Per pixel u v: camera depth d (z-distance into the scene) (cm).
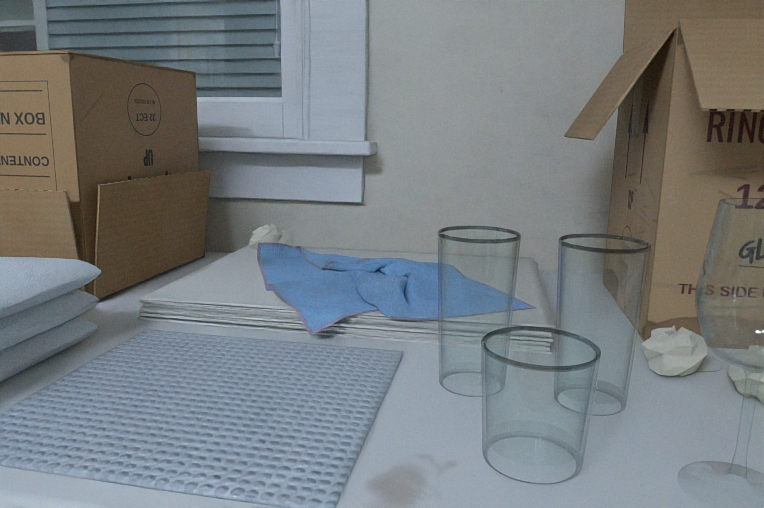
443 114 109.5
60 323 61.8
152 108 91.4
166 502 38.8
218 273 87.0
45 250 77.9
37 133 76.4
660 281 67.7
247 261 94.8
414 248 115.5
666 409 52.8
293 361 62.5
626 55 82.5
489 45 105.7
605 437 47.9
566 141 106.4
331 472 42.6
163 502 38.8
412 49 108.3
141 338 68.4
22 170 77.9
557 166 107.5
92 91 78.1
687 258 66.7
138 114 88.1
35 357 58.1
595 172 106.5
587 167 106.6
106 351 64.3
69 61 73.6
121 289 86.0
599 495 40.3
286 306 71.7
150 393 54.5
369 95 111.3
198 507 38.4
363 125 110.7
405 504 39.1
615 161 90.7
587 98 104.3
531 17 103.4
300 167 114.9
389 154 112.8
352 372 60.0
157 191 90.2
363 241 117.1
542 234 110.4
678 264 67.0
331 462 43.9
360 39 107.7
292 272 87.7
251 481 41.3
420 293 75.0
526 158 108.3
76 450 44.7
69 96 74.4
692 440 47.5
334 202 116.7
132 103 86.5
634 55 75.4
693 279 67.0
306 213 118.2
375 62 109.9
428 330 67.8
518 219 110.7
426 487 41.0
